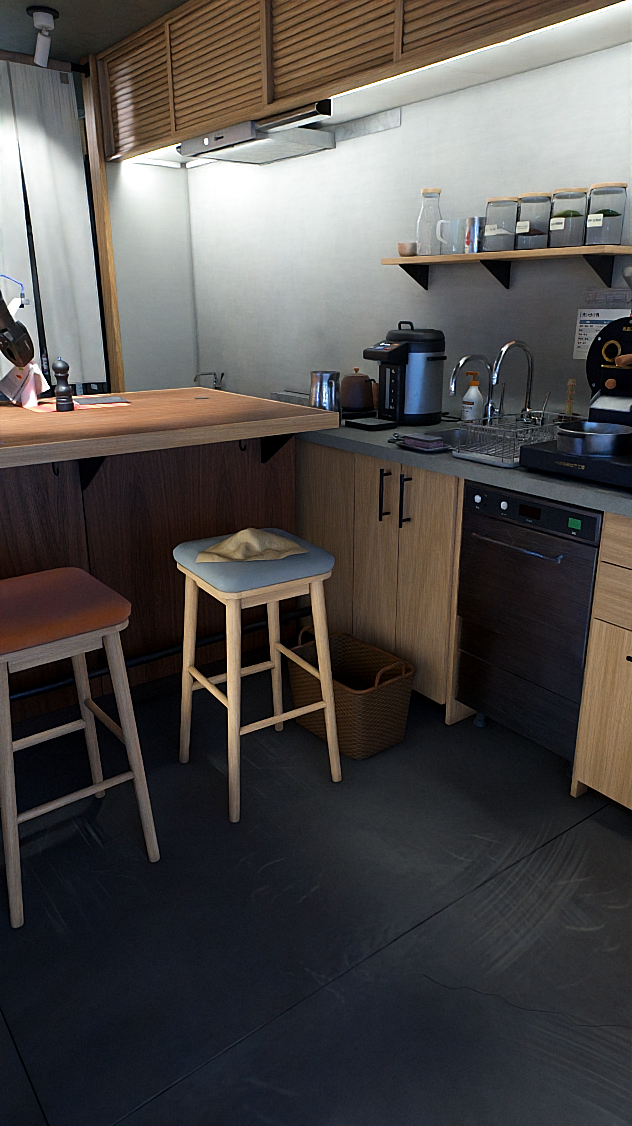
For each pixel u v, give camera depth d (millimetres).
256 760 2306
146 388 4325
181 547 2052
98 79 3777
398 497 2443
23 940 1674
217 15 2951
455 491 2254
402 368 2722
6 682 1584
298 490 2878
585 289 2441
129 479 2377
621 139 2265
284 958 1624
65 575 1834
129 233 4055
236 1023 1483
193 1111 1330
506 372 2742
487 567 2223
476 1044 1444
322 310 3486
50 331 3969
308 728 2454
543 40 2167
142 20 3278
